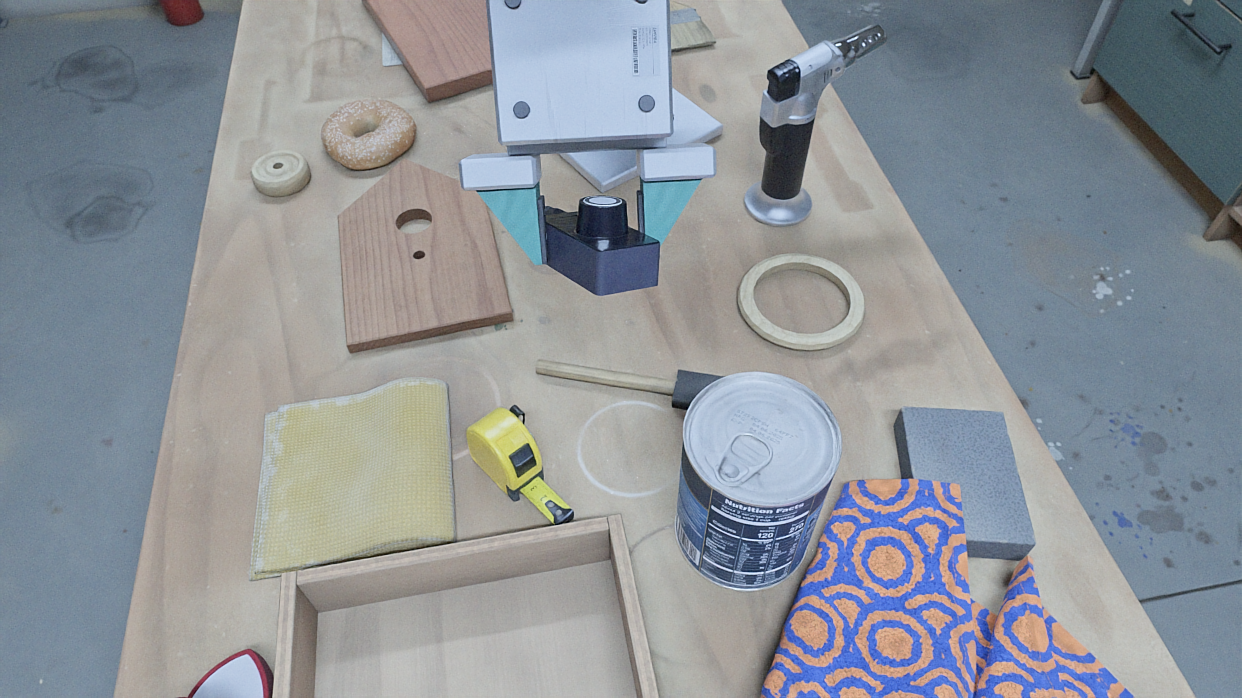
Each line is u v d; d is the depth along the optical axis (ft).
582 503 1.850
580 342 2.138
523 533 1.627
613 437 1.958
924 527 1.703
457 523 1.822
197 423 1.991
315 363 2.102
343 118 2.603
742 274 2.285
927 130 7.228
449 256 2.278
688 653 1.642
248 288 2.266
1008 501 1.754
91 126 7.354
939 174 6.860
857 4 8.541
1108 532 4.850
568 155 2.554
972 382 2.050
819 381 2.055
